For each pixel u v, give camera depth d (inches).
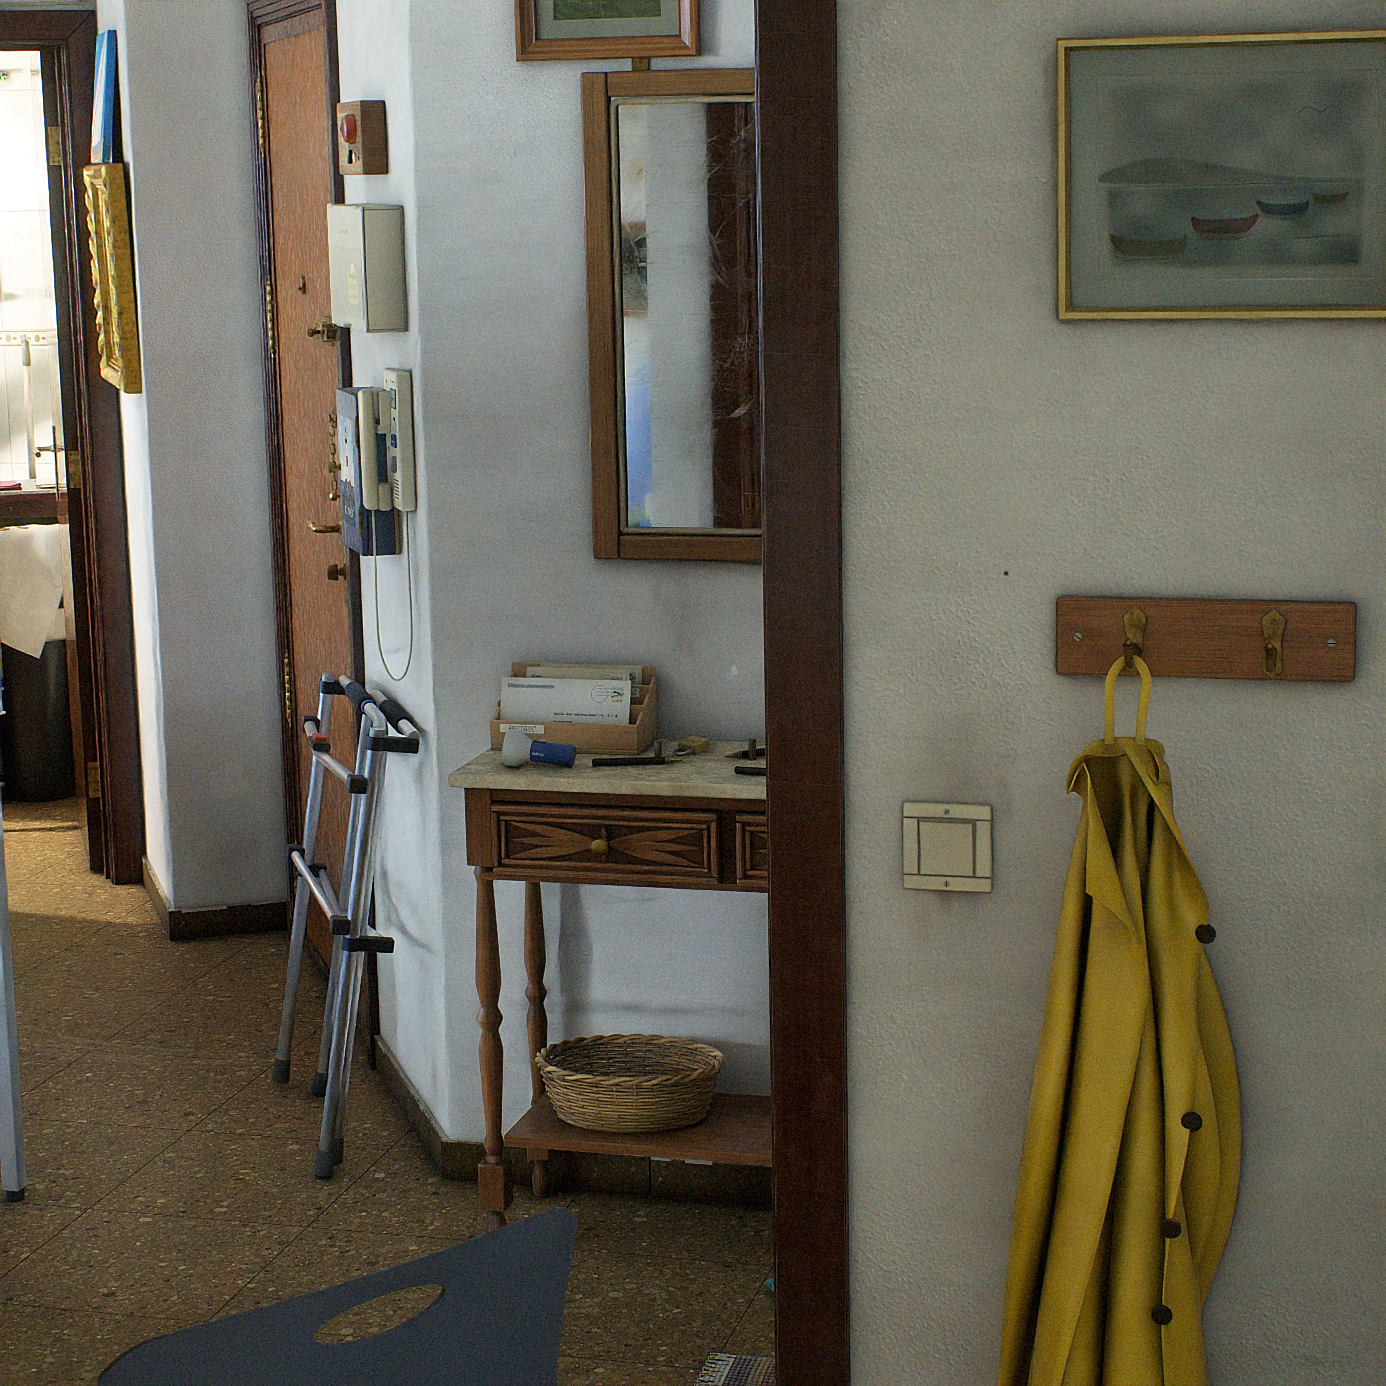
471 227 180.35
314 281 220.09
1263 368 95.62
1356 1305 100.91
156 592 248.76
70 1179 194.75
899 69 96.91
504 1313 95.58
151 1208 189.02
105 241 258.54
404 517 191.78
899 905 102.54
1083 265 96.22
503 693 181.46
